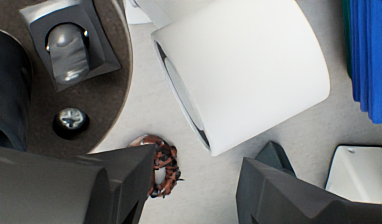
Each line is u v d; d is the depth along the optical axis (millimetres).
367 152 518
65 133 185
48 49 168
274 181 145
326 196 137
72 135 185
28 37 167
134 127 486
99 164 135
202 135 324
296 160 523
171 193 519
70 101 178
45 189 96
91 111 180
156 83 472
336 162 519
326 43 478
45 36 166
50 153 184
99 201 104
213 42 283
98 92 178
